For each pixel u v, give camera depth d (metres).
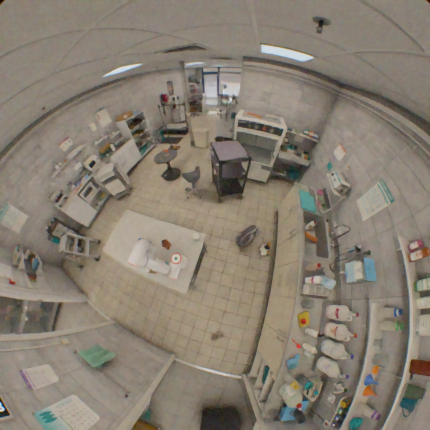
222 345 1.430
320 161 1.923
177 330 1.540
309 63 0.736
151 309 1.685
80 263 1.961
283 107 1.844
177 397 0.905
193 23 0.267
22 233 0.943
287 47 0.489
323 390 0.399
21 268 0.695
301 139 2.249
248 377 1.067
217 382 1.093
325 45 0.236
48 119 0.932
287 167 3.026
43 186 1.304
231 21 0.252
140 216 1.654
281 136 1.889
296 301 1.022
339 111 1.238
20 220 0.892
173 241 1.478
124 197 2.872
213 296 1.833
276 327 1.153
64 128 1.348
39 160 1.081
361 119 0.830
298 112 1.804
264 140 2.605
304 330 0.857
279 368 0.696
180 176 3.171
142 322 1.558
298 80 1.291
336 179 1.229
